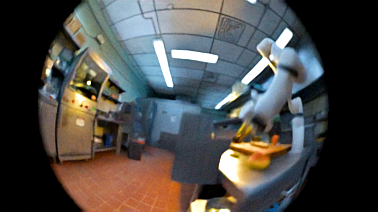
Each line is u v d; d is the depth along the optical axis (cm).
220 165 25.9
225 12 79.7
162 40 169.1
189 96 489.3
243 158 32.7
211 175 23.7
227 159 33.2
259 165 17.3
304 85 48.4
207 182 22.8
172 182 116.6
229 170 20.7
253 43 118.1
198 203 49.9
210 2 68.3
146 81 386.9
